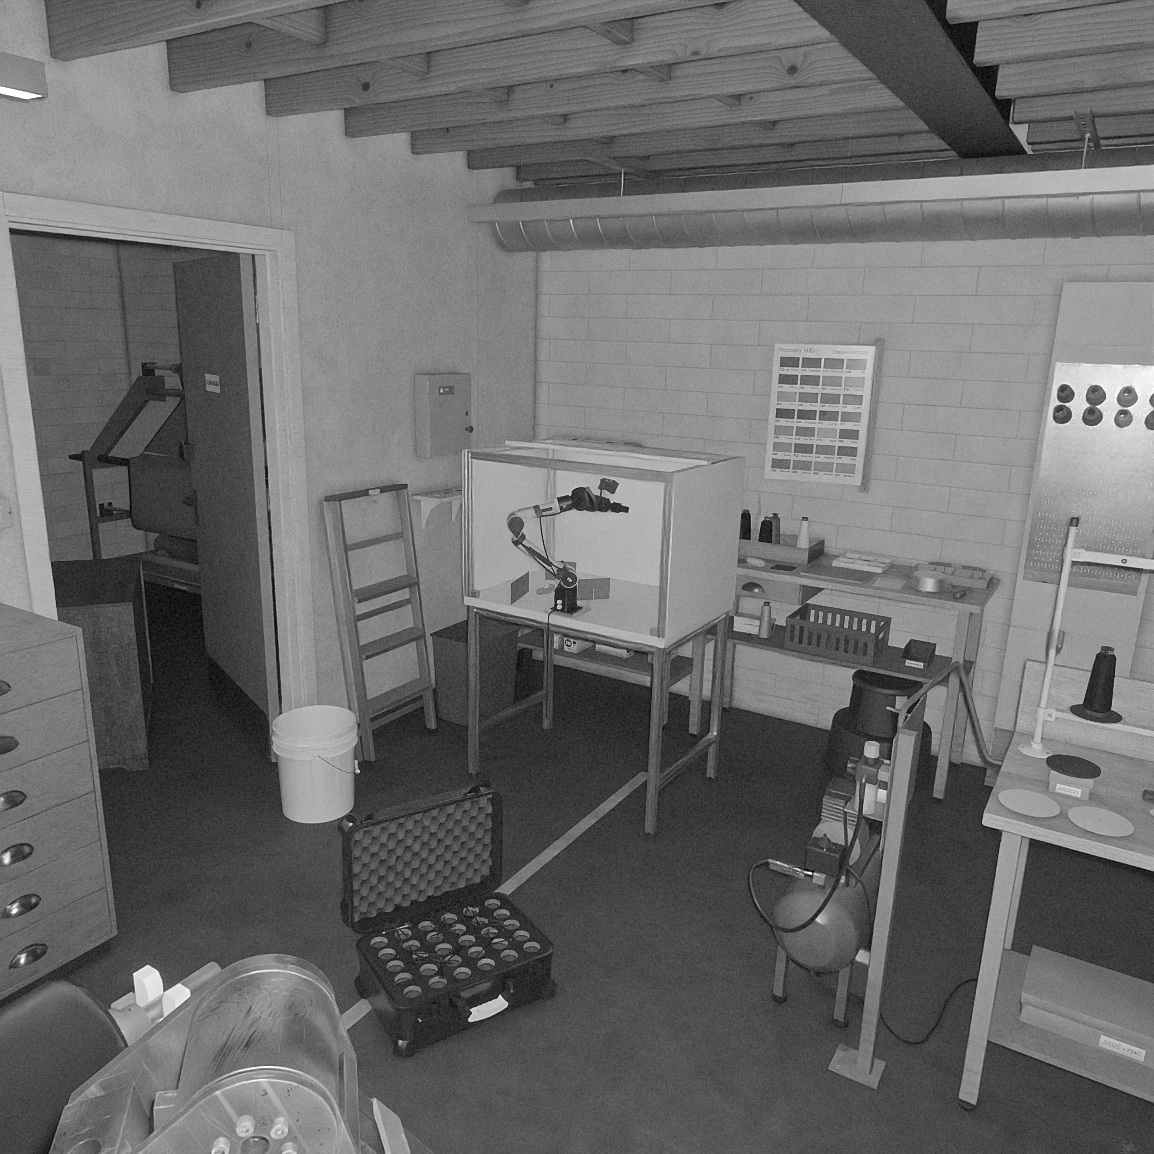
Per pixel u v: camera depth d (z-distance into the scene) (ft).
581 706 15.075
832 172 11.636
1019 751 7.650
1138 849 6.199
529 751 13.401
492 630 14.862
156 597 20.414
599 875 10.374
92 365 20.997
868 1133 7.088
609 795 12.184
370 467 12.818
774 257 13.330
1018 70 8.694
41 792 7.972
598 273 14.853
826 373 13.061
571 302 15.221
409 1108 7.200
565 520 13.192
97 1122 1.419
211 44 9.032
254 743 13.414
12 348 8.536
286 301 11.095
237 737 13.594
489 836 9.230
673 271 14.182
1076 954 9.248
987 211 10.715
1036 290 11.693
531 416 15.960
